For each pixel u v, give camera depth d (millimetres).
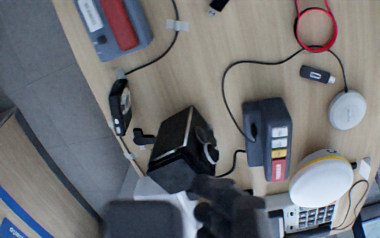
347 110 387
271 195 589
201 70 405
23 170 1551
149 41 344
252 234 122
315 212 550
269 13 327
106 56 352
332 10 302
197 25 355
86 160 1877
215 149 392
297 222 592
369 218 1813
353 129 440
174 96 444
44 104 1550
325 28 324
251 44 365
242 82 411
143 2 337
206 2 330
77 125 1642
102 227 2419
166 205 50
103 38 326
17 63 1337
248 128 422
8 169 1399
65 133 1710
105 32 326
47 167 1830
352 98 371
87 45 390
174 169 356
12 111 1539
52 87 1449
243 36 358
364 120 422
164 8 342
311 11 312
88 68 420
